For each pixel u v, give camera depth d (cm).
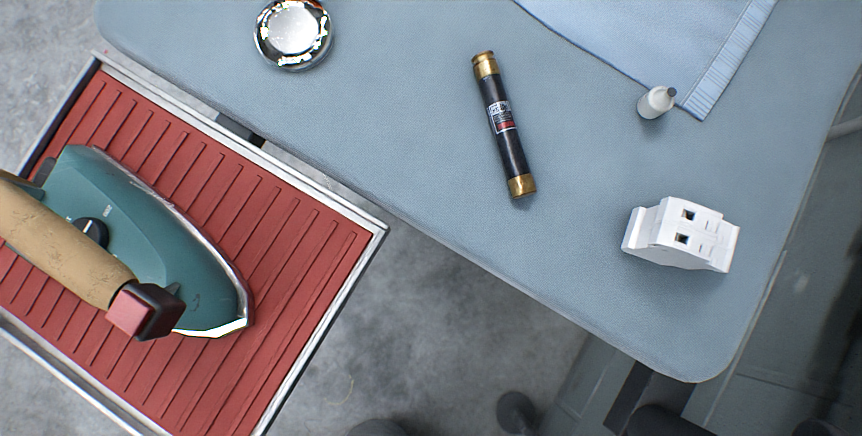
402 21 43.3
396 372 123.4
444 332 124.9
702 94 42.1
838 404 47.4
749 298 39.7
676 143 41.7
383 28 43.2
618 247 40.4
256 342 41.3
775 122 42.0
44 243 29.0
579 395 109.6
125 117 44.3
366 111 42.1
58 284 42.2
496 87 40.4
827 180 67.1
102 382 40.9
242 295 40.2
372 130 41.8
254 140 46.9
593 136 41.8
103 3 43.7
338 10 43.5
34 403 121.7
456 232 40.6
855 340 49.4
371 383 123.0
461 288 126.6
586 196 41.0
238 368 41.0
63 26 137.8
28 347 40.2
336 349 124.2
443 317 125.5
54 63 136.0
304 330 41.6
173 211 41.2
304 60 41.7
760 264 40.1
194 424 40.5
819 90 42.5
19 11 138.6
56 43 137.0
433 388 122.9
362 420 121.7
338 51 42.9
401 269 127.3
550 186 41.1
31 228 29.2
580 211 40.8
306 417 121.8
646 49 42.7
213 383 41.0
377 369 123.5
